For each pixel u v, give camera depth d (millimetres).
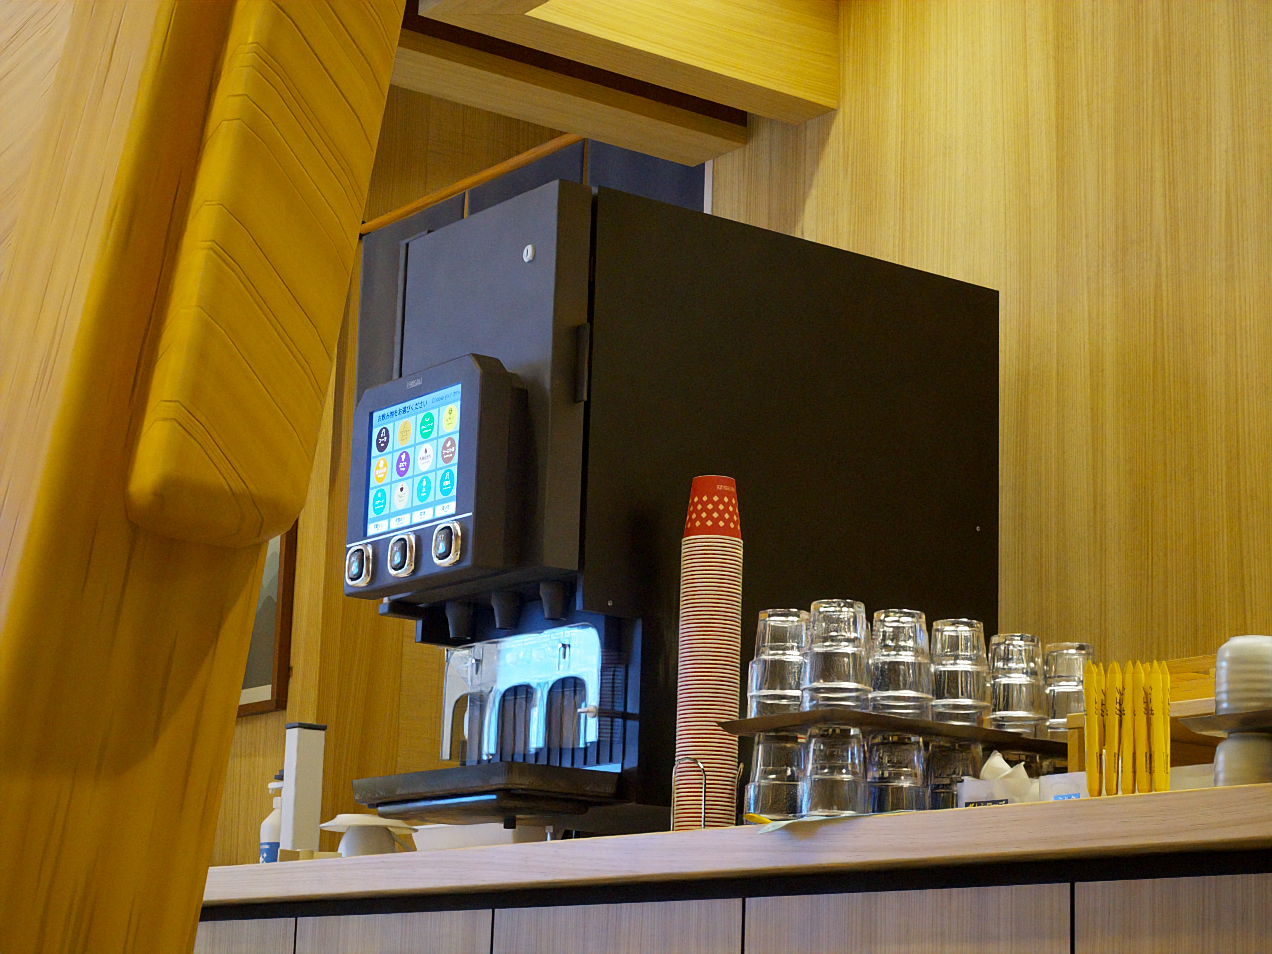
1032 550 3854
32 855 247
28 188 283
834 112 4386
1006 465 3926
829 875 2633
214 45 272
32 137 357
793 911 2601
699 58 4219
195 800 258
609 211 3375
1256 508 3523
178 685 259
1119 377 3765
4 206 360
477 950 3040
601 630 3332
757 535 3438
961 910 2412
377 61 272
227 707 262
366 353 5623
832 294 3581
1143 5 3838
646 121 4468
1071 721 3183
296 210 262
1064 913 2308
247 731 5711
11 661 249
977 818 2370
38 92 362
